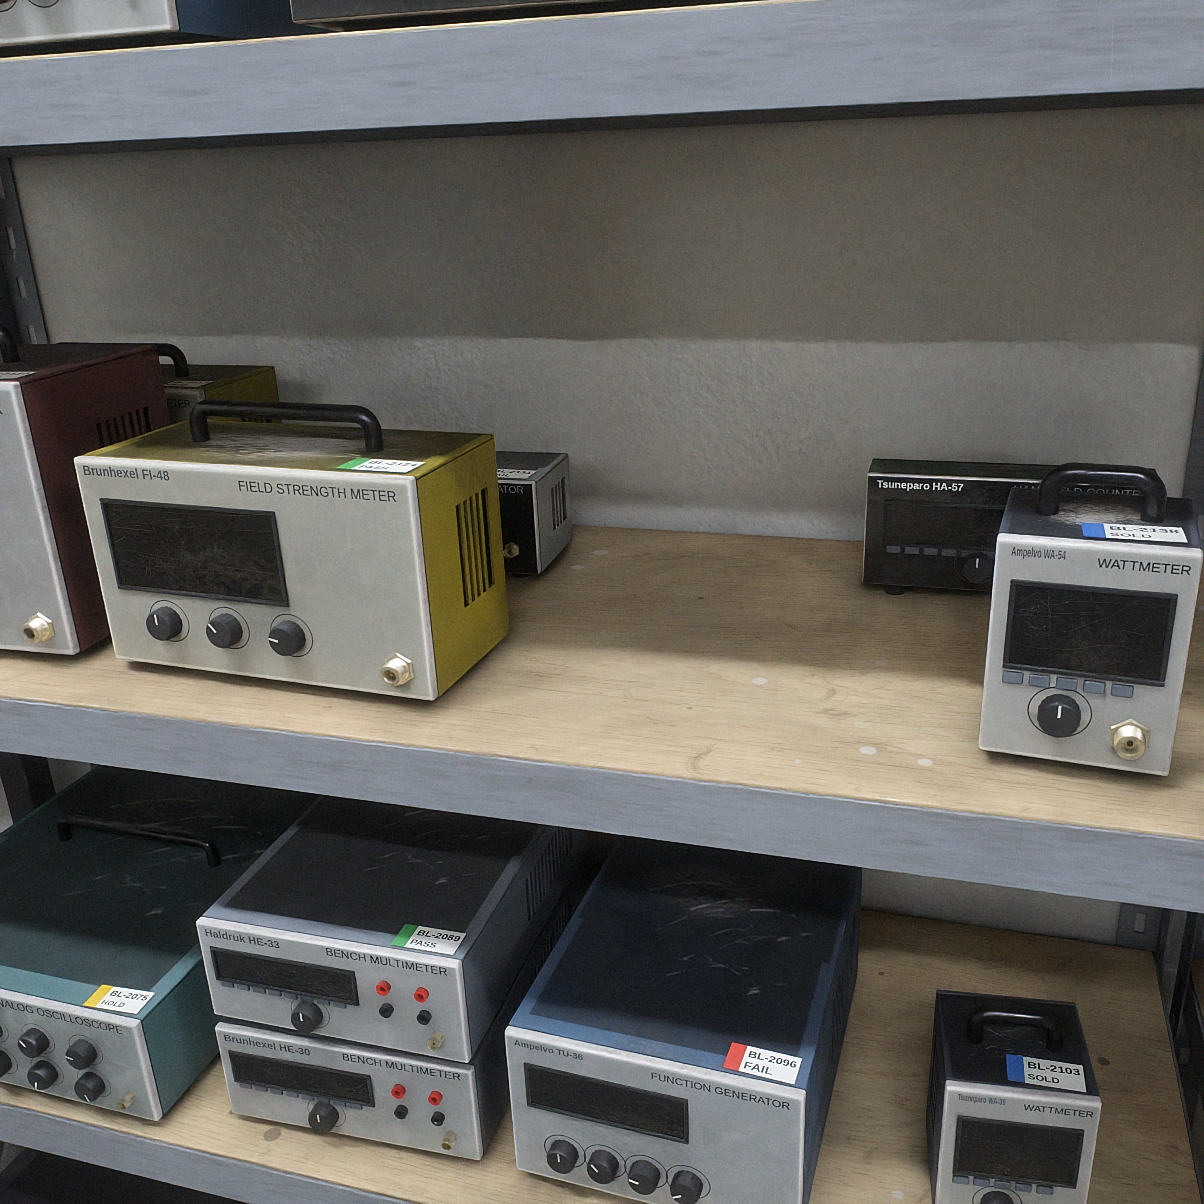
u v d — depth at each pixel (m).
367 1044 0.901
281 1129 0.954
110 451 0.798
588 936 0.943
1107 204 0.905
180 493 0.764
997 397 0.981
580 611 0.919
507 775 0.708
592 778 0.691
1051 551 0.613
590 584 0.975
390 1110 0.908
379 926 0.877
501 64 0.555
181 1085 0.978
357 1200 0.899
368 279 1.109
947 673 0.788
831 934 0.933
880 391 1.007
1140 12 0.474
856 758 0.685
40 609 0.841
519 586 0.977
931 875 0.648
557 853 1.037
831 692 0.768
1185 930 1.102
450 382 1.123
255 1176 0.925
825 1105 0.913
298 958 0.873
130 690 0.813
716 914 0.963
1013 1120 0.786
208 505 0.759
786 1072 0.796
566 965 0.910
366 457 0.754
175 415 1.015
